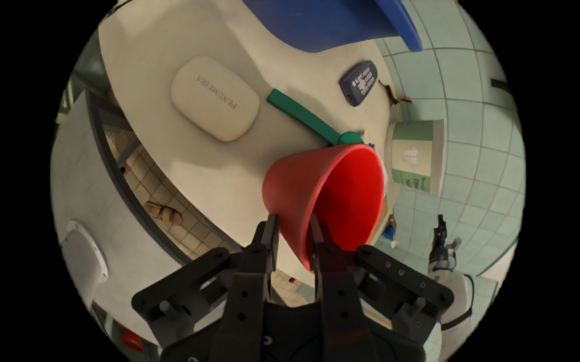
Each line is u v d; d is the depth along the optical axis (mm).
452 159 322
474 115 163
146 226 147
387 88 290
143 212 160
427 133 226
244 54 132
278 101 156
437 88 241
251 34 129
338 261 59
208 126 110
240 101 114
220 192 145
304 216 81
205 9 88
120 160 359
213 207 143
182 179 122
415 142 251
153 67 82
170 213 672
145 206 544
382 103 306
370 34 90
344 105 226
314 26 104
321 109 200
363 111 258
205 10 89
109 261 88
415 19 139
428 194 513
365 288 58
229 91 107
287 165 129
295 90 174
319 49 158
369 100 269
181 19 78
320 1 69
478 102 127
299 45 150
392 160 311
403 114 410
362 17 68
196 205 133
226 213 151
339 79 213
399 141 289
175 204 696
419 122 259
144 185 578
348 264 62
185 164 122
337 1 62
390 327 572
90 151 70
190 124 119
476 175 235
